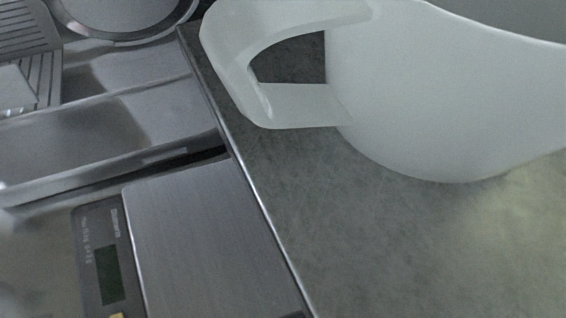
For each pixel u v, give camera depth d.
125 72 0.871
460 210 0.169
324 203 0.172
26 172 0.750
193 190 0.707
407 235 0.163
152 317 0.590
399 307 0.148
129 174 0.825
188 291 0.610
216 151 0.851
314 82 0.212
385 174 0.179
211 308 0.595
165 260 0.638
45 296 0.692
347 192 0.175
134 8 0.889
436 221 0.166
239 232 0.661
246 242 0.651
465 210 0.169
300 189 0.176
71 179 0.758
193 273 0.625
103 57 0.920
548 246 0.159
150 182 0.719
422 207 0.170
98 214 0.735
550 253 0.157
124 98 0.847
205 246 0.649
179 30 0.239
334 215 0.169
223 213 0.681
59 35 0.961
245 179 0.184
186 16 0.927
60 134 0.798
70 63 0.912
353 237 0.163
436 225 0.165
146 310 0.639
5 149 0.781
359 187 0.176
